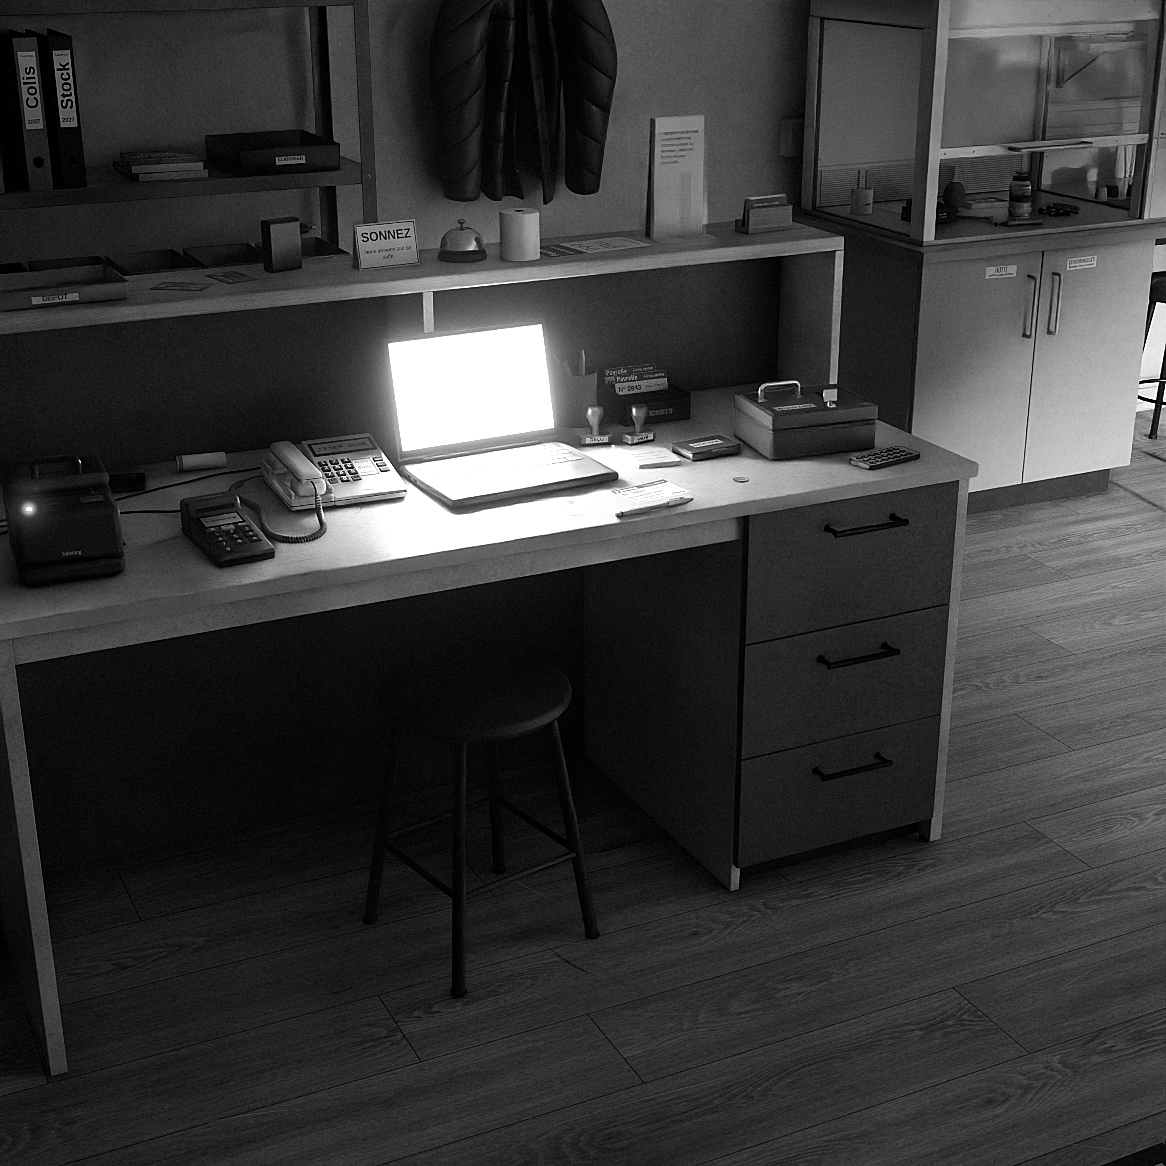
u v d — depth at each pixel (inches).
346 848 128.12
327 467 111.67
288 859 126.69
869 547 116.01
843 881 123.64
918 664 121.26
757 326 134.78
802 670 116.95
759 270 133.23
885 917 119.29
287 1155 97.00
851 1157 96.70
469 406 116.70
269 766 128.87
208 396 117.78
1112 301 191.52
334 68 175.03
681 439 122.32
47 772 121.53
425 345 114.91
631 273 128.58
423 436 115.36
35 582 96.39
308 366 120.15
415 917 119.47
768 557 112.68
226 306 108.87
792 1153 97.02
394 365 114.02
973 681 154.83
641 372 127.81
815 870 125.04
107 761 123.20
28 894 98.37
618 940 116.78
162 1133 98.75
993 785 136.83
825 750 120.13
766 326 135.13
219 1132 98.81
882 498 115.15
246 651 125.07
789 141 197.87
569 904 120.95
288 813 130.85
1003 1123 99.32
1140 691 152.79
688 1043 106.31
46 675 119.22
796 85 198.22
